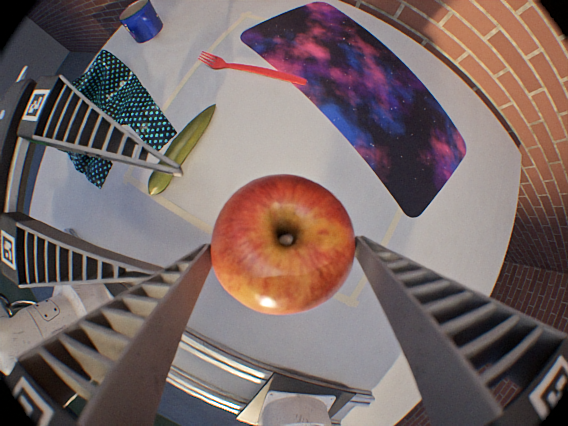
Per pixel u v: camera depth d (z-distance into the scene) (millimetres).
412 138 336
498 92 311
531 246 726
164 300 53
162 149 317
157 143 314
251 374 300
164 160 81
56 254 57
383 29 337
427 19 279
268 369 315
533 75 162
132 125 301
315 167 330
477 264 349
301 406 259
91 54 1106
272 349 328
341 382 335
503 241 356
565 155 204
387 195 336
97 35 756
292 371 330
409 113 336
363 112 331
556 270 575
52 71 983
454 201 344
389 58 335
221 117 322
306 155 329
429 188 338
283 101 327
